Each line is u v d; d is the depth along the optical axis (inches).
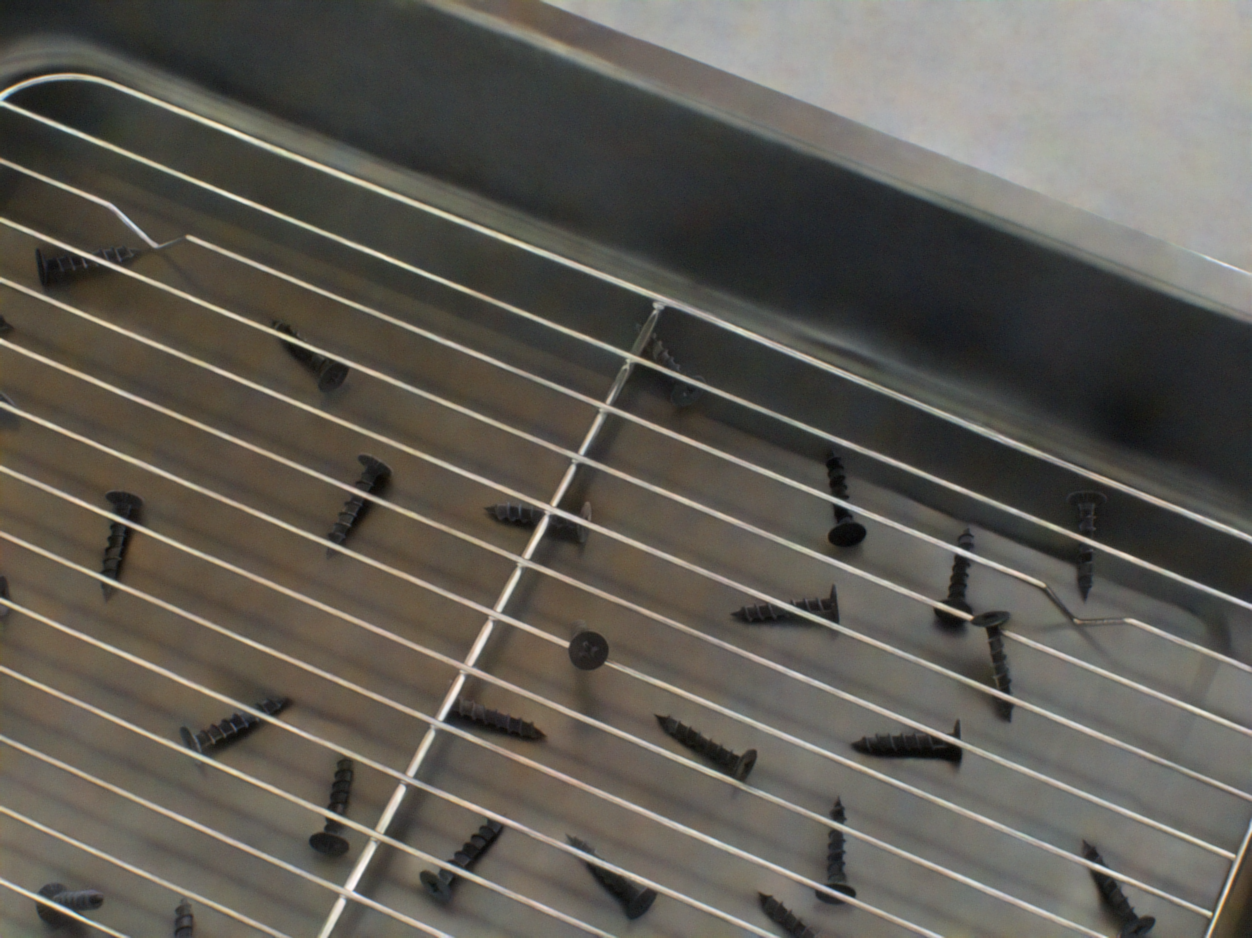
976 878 29.89
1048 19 34.46
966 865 29.95
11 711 30.54
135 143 33.55
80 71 33.96
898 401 31.66
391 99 32.61
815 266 31.78
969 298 31.14
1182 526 31.65
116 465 31.76
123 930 29.55
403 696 30.67
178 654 30.83
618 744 30.47
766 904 29.61
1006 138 33.76
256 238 32.99
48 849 29.90
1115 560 31.47
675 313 32.69
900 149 30.44
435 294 32.74
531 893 29.77
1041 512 31.70
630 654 30.90
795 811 29.66
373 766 29.80
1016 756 30.46
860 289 31.76
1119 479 31.88
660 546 31.43
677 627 30.49
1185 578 30.78
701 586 31.24
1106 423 31.74
